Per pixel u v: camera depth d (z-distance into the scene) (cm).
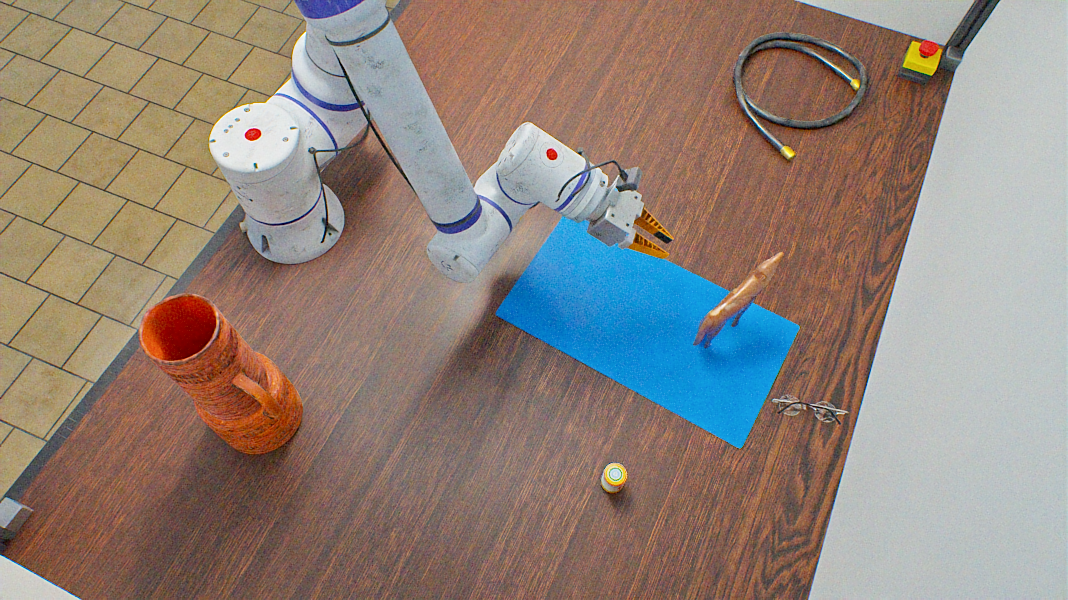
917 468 102.0
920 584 87.2
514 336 146.4
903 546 96.1
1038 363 81.5
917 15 180.8
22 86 286.1
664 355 144.6
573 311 148.9
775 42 181.9
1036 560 67.3
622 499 131.8
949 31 180.7
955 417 96.7
